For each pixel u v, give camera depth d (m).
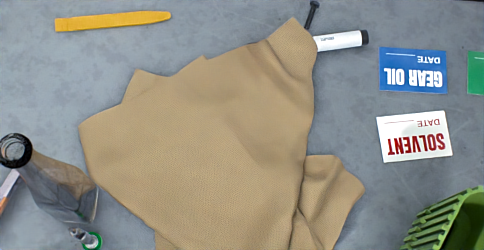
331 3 0.803
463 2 0.811
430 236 0.656
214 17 0.794
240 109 0.762
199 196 0.738
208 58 0.782
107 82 0.770
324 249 0.718
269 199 0.723
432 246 0.615
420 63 0.789
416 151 0.764
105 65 0.775
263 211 0.721
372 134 0.768
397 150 0.763
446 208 0.641
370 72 0.785
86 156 0.738
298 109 0.763
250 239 0.706
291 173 0.727
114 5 0.793
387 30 0.798
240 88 0.771
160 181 0.740
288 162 0.734
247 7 0.798
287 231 0.697
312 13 0.792
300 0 0.803
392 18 0.802
